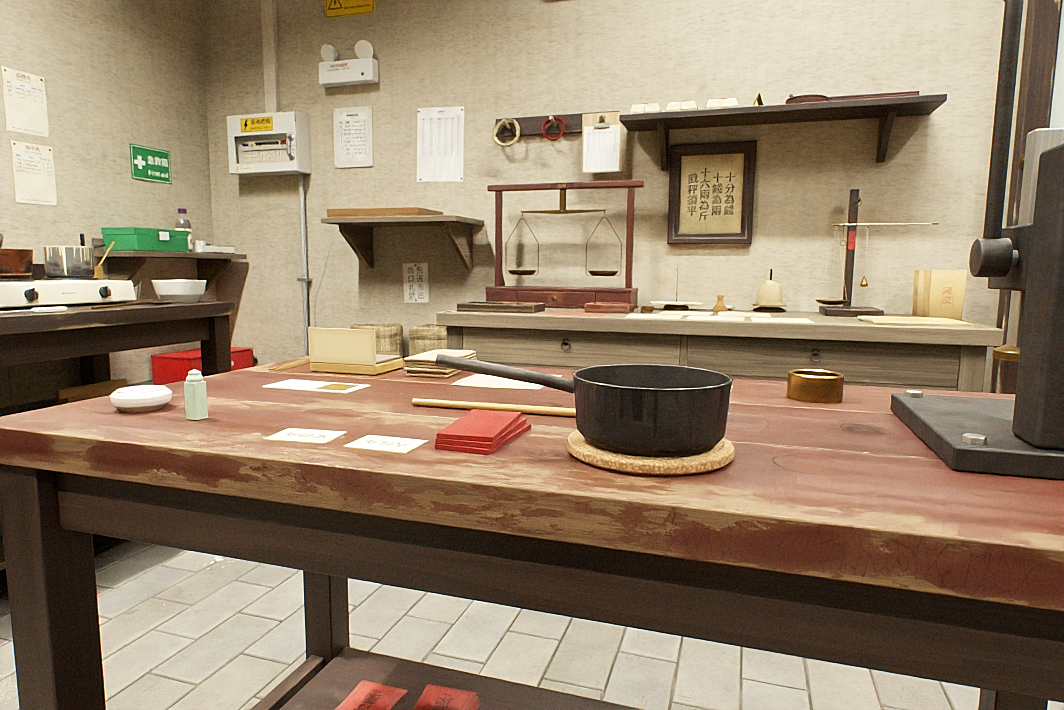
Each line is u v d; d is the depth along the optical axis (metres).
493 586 0.571
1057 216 0.530
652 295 2.560
